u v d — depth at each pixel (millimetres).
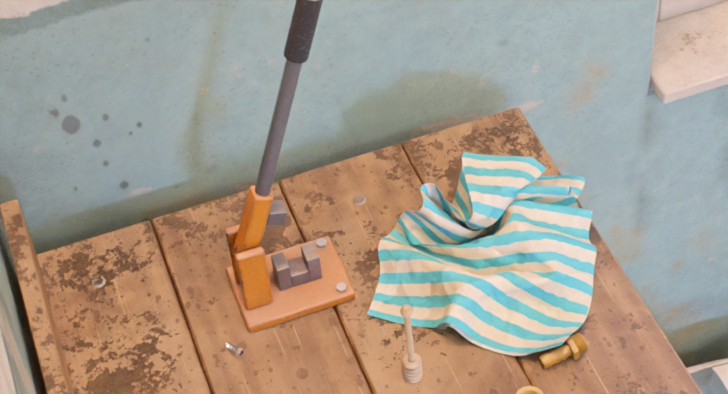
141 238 1672
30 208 1688
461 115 1831
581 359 1515
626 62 1870
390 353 1537
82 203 1711
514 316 1547
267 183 1478
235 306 1595
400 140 1823
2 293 1382
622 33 1832
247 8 1603
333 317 1575
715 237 2195
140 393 1524
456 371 1516
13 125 1600
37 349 1458
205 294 1609
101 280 1631
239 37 1626
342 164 1731
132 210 1746
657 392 1481
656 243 2154
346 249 1640
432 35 1724
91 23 1545
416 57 1739
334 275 1599
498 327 1542
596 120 1925
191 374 1536
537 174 1622
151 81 1625
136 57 1595
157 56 1604
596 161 1981
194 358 1550
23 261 1540
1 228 1690
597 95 1893
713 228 2178
